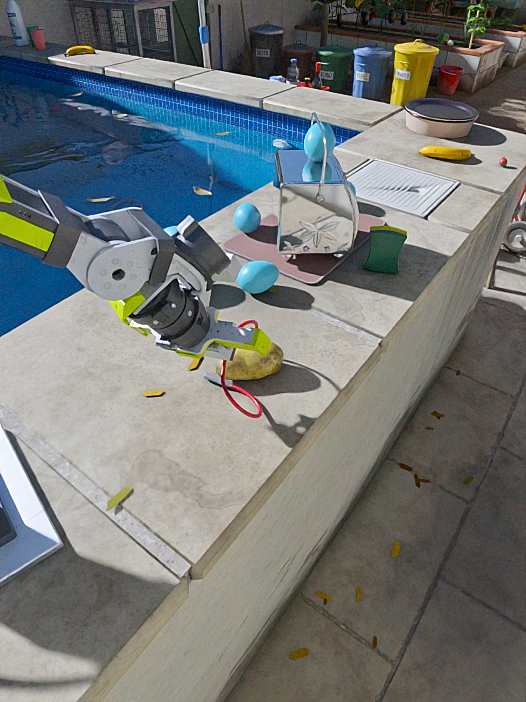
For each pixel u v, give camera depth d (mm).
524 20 8840
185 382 699
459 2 8779
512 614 1275
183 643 632
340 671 1176
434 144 1466
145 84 2155
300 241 884
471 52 5130
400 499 1540
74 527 529
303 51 4832
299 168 849
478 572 1363
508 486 1576
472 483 1585
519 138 1536
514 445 1702
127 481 575
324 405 669
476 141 1499
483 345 2105
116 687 500
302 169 846
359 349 756
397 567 1375
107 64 2280
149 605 469
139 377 705
